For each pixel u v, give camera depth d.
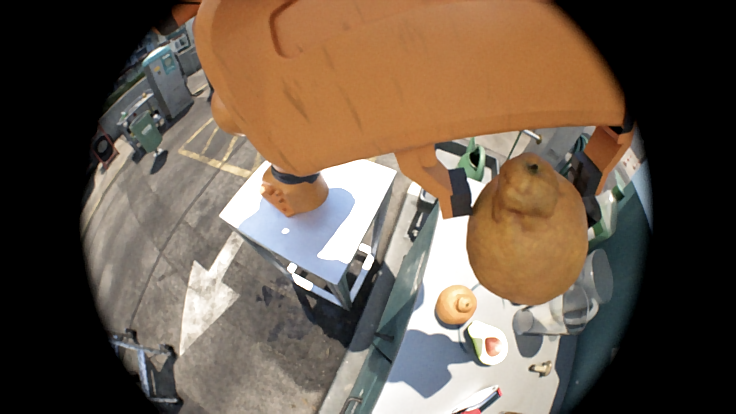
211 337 0.967
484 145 2.058
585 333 0.243
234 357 0.927
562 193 0.056
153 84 1.741
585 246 0.052
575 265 0.052
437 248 0.395
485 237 0.076
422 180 0.076
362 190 0.599
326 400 0.758
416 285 0.455
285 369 0.939
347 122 0.054
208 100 2.652
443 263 0.379
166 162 1.820
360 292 1.226
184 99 2.495
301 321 1.108
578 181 0.065
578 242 0.050
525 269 0.060
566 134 0.523
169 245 1.269
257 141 0.060
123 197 1.512
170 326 0.929
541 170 0.054
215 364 0.871
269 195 0.532
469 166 0.924
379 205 0.583
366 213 0.560
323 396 0.869
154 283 1.071
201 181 1.646
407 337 0.307
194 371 0.799
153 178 1.679
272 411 0.768
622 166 2.896
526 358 0.266
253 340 1.008
